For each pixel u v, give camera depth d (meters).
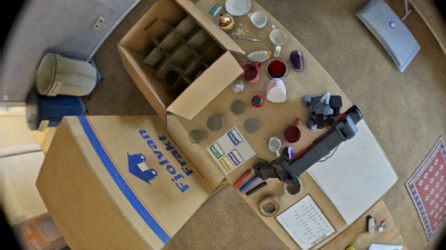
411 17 1.468
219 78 0.929
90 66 2.014
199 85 0.897
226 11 1.115
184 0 0.968
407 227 1.584
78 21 1.608
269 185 1.118
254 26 1.091
